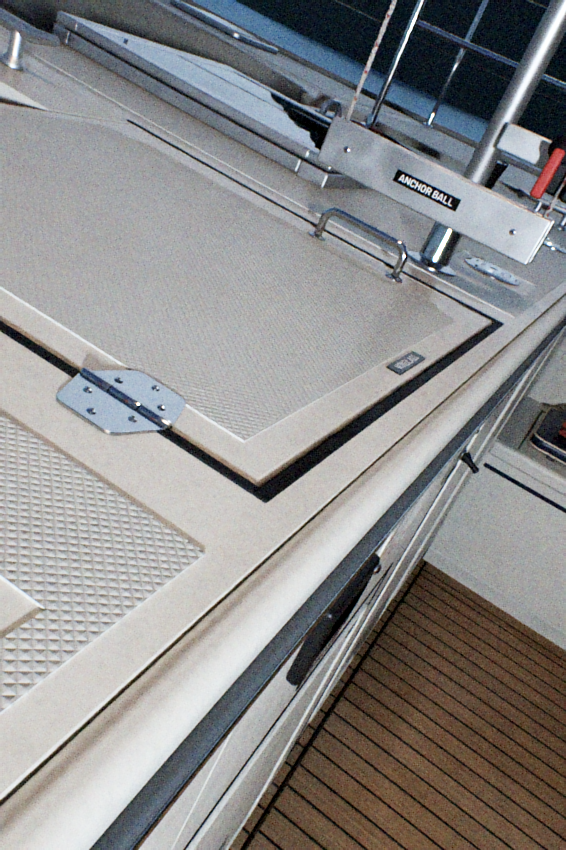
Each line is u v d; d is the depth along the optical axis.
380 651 1.860
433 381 0.656
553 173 0.917
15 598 0.273
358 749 1.578
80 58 1.347
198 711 0.273
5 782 0.218
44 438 0.361
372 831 1.434
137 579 0.302
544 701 1.955
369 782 1.521
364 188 1.437
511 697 1.915
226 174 1.052
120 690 0.262
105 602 0.286
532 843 1.565
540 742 1.821
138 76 1.360
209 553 0.335
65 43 1.405
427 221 1.397
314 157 1.262
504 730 1.804
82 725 0.246
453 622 2.083
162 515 0.345
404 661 1.864
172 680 0.269
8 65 1.053
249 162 1.191
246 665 0.307
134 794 0.246
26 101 0.948
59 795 0.221
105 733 0.243
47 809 0.216
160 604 0.297
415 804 1.523
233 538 0.351
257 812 1.377
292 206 1.050
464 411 0.628
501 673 1.979
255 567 0.346
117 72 1.375
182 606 0.301
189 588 0.311
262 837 1.337
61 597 0.280
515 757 1.745
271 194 1.061
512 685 1.956
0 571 0.279
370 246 1.030
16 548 0.292
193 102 1.329
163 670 0.272
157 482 0.366
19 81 1.000
